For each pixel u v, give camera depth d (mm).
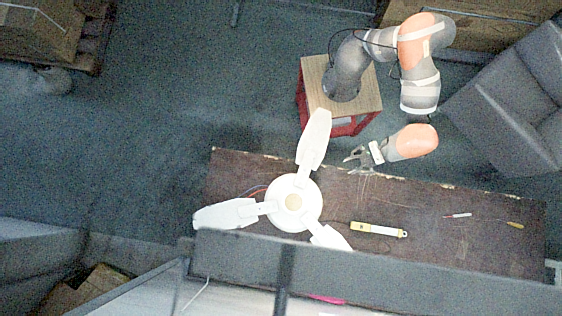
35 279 1905
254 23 2718
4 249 1691
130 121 2574
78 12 2489
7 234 1882
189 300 1289
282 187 1323
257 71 2648
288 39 2695
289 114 2589
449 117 2262
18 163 2515
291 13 2735
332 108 1833
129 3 2745
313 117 1366
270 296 1535
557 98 2072
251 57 2668
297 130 2567
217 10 2737
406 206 1632
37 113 2582
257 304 1383
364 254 595
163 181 2496
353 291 577
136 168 2512
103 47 2658
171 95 2611
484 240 1606
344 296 576
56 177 2498
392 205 1632
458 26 2396
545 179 2510
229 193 1639
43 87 2445
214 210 1310
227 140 2552
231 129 2567
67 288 1886
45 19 2090
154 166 2515
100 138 2551
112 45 2681
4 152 2529
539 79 2107
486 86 2129
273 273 582
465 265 1586
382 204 1633
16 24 2001
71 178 2497
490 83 2130
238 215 1298
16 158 2521
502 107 1850
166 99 2606
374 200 1636
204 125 2571
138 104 2598
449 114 2238
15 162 2516
